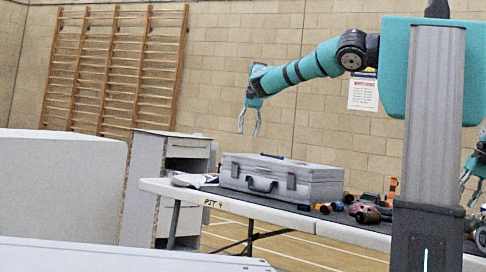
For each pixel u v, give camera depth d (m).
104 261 0.827
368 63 1.709
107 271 0.781
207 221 4.311
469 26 1.570
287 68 1.864
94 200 2.738
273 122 8.569
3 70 12.509
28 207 2.440
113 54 10.901
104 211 2.790
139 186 2.659
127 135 10.322
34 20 12.757
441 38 1.486
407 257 1.397
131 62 10.641
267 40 8.930
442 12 1.662
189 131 9.489
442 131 1.442
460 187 1.909
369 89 7.774
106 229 2.800
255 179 2.571
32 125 12.034
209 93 9.400
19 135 2.489
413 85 1.487
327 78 8.188
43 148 2.503
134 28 10.779
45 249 0.851
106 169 2.801
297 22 8.671
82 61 11.494
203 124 9.345
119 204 2.871
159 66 10.196
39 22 12.629
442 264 1.370
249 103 2.225
